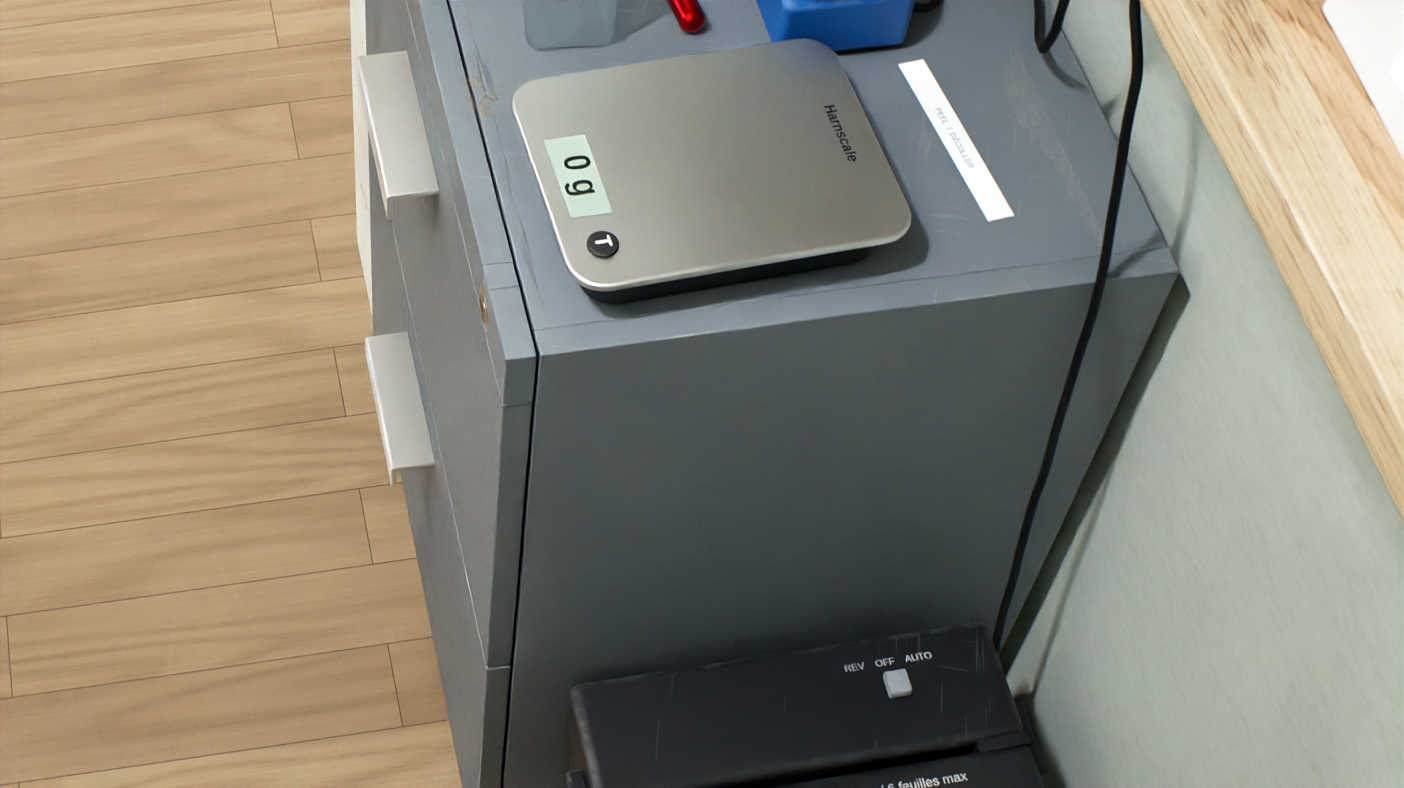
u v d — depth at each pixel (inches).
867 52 50.66
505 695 58.49
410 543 75.13
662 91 47.73
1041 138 49.07
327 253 82.74
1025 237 47.33
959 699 55.33
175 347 80.14
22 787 69.71
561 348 45.54
